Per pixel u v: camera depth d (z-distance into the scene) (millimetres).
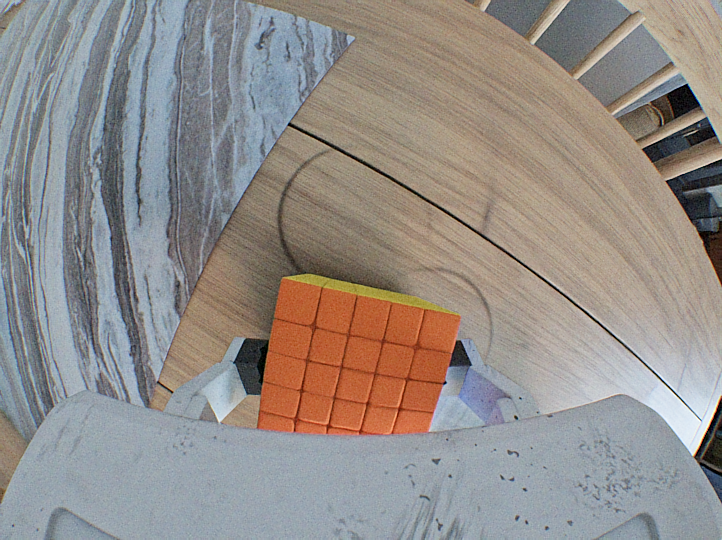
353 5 151
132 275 139
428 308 91
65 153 132
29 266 129
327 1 149
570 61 381
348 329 89
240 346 101
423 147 155
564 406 166
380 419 89
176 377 144
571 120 165
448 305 157
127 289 139
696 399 192
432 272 156
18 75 119
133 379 139
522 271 161
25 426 125
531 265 161
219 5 141
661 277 176
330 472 52
